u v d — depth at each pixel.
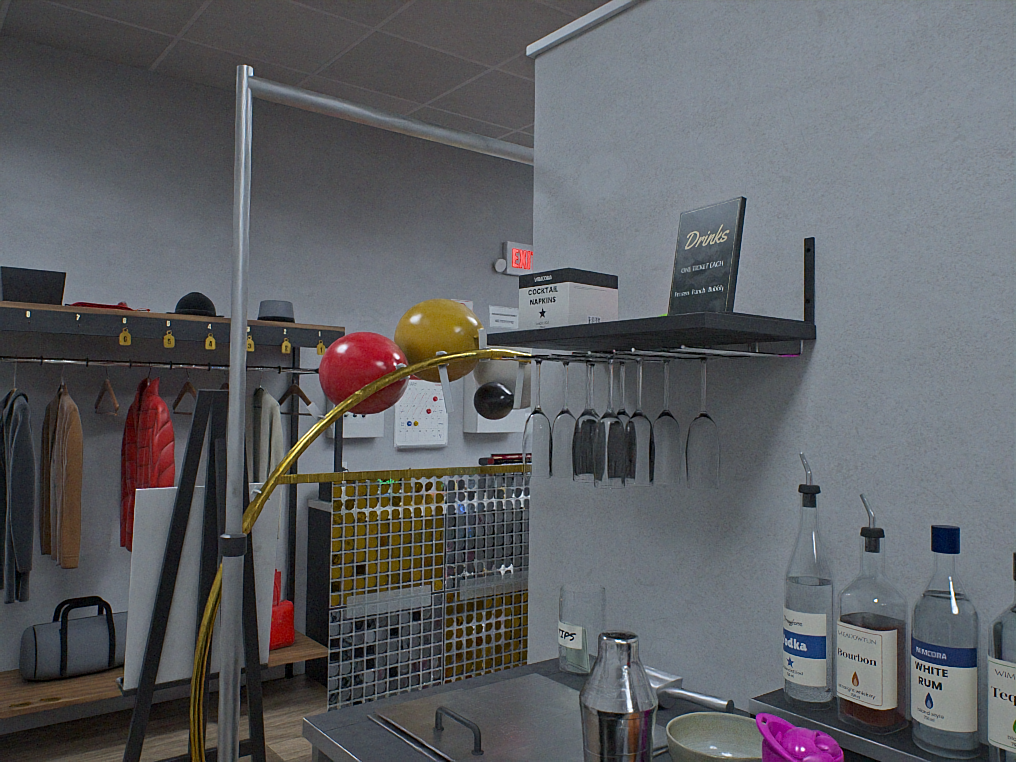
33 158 3.551
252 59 3.700
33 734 3.441
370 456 4.520
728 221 1.219
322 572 4.116
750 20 1.390
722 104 1.431
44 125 3.579
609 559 1.616
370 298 4.536
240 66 1.509
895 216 1.180
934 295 1.133
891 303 1.181
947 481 1.112
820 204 1.275
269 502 2.408
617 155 1.632
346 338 2.042
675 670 1.475
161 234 3.867
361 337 2.035
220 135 4.045
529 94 4.068
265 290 4.171
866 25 1.224
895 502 1.167
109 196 3.732
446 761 1.119
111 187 3.738
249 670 2.402
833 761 0.849
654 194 1.551
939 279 1.128
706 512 1.431
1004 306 1.062
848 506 1.223
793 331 1.231
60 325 3.106
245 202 1.505
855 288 1.225
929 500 1.130
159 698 3.816
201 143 3.988
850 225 1.234
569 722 1.251
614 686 0.906
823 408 1.260
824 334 1.263
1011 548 1.047
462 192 4.926
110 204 3.734
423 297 4.746
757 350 1.343
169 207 3.891
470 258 4.954
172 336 3.335
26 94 3.539
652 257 1.550
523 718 1.265
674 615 1.481
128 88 3.790
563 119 1.766
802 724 1.120
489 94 4.075
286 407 4.229
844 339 1.236
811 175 1.289
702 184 1.460
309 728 1.257
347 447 4.436
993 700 0.956
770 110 1.352
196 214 3.967
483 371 2.325
